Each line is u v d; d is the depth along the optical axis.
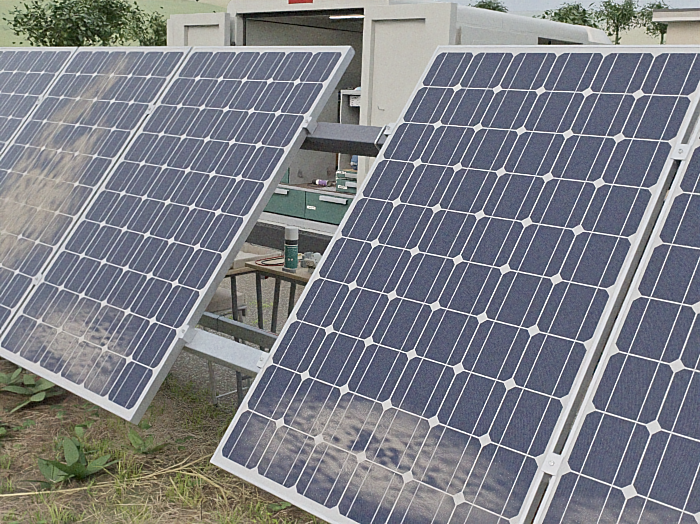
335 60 3.269
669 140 2.272
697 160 2.194
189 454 3.865
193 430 4.084
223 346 2.792
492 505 1.979
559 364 2.085
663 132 2.296
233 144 3.320
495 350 2.201
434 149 2.721
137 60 4.128
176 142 3.544
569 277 2.204
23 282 3.574
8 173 4.193
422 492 2.090
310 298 2.649
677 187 2.181
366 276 2.576
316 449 2.326
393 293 2.484
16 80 4.762
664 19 8.532
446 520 2.018
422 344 2.332
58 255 3.546
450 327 2.314
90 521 3.248
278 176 3.094
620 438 1.908
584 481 1.898
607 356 2.031
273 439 2.423
